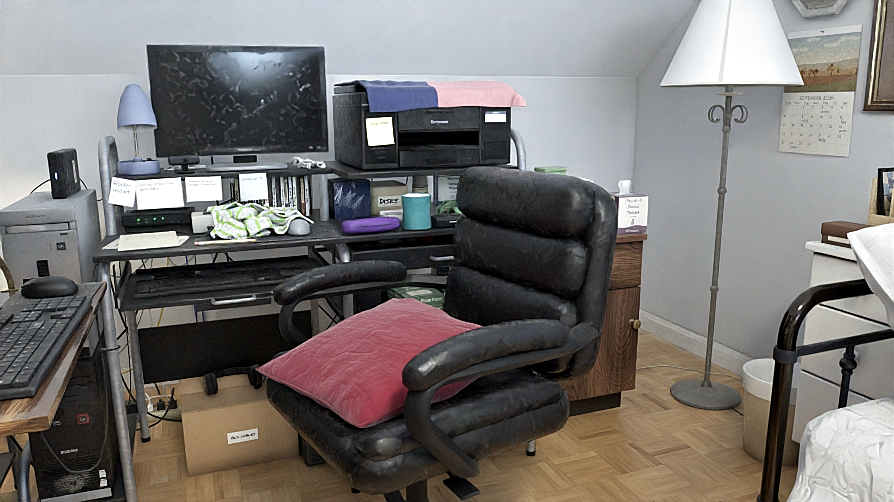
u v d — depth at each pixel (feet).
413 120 6.243
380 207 6.935
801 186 7.806
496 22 8.676
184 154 6.405
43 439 5.120
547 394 4.205
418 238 6.956
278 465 6.783
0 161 7.645
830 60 7.282
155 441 7.273
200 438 6.533
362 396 3.758
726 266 9.048
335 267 5.117
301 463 6.820
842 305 5.580
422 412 3.443
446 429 3.787
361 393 3.778
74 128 7.856
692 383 8.509
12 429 2.612
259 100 6.535
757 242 8.506
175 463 6.818
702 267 9.486
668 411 7.904
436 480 6.495
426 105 6.208
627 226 7.267
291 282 4.935
